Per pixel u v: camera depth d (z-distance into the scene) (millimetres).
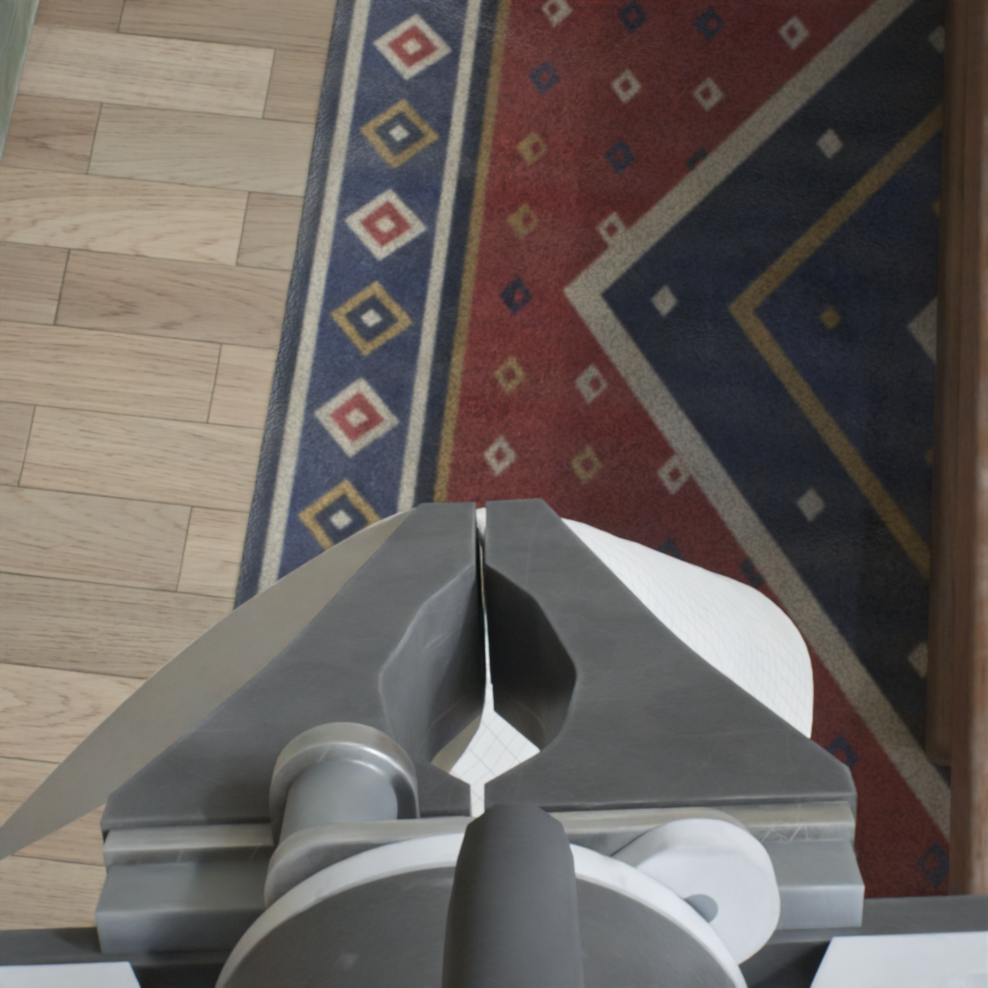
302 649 218
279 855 165
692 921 158
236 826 185
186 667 340
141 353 1351
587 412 1329
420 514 252
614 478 1311
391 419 1327
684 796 185
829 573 1286
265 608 320
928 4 1456
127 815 187
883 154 1407
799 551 1291
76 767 372
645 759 192
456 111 1420
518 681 238
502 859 82
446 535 245
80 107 1426
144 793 190
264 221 1391
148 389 1340
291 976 147
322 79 1436
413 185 1396
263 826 185
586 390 1335
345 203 1391
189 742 199
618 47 1441
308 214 1389
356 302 1361
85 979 174
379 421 1326
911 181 1399
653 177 1399
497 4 1456
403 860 154
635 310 1359
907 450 1319
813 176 1400
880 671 1260
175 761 196
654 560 372
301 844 163
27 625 1276
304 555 1289
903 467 1314
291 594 317
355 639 219
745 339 1350
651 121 1417
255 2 1462
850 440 1322
